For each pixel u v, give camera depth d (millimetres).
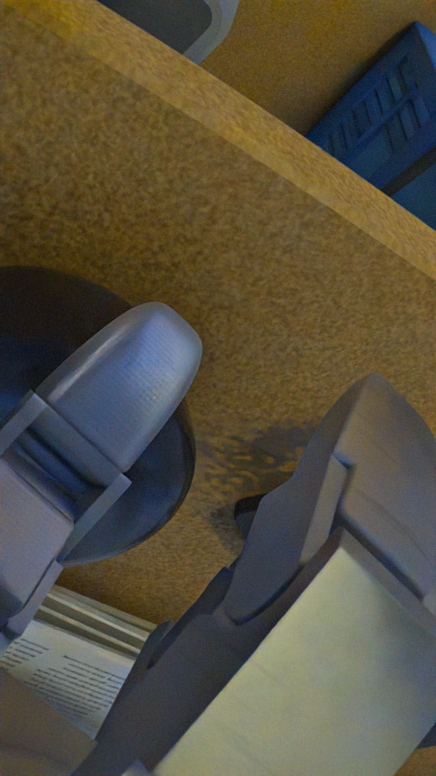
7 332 280
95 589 487
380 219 321
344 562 109
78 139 286
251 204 306
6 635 174
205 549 459
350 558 110
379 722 111
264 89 1067
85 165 294
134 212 308
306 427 391
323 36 1014
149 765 104
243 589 121
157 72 277
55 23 258
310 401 379
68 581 481
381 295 336
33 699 152
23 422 187
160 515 327
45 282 304
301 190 302
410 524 132
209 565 470
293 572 114
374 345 355
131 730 115
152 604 499
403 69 1035
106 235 315
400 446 144
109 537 334
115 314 307
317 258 323
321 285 333
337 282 332
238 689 106
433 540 136
